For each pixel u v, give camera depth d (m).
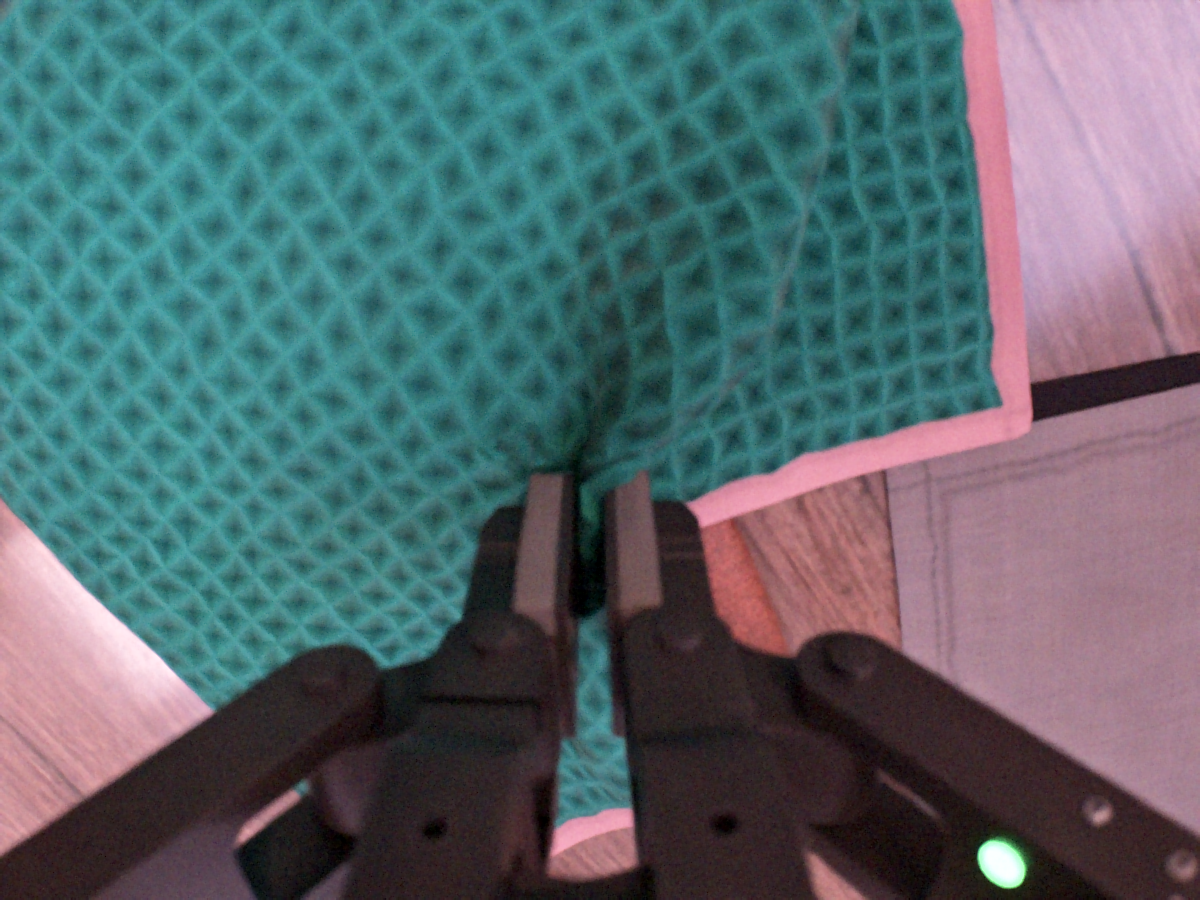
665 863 0.064
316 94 0.119
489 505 0.141
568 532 0.119
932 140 0.131
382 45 0.118
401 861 0.065
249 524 0.147
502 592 0.114
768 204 0.112
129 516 0.145
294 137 0.121
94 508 0.144
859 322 0.144
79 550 0.148
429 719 0.087
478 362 0.131
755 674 0.097
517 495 0.140
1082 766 0.074
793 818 0.067
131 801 0.077
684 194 0.117
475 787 0.072
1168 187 0.135
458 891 0.063
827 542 0.163
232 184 0.122
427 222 0.126
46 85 0.108
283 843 0.096
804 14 0.105
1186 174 0.134
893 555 0.164
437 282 0.128
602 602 0.134
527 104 0.122
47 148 0.113
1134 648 0.170
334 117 0.120
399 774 0.074
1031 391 0.149
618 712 0.112
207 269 0.127
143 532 0.147
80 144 0.114
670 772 0.073
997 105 0.129
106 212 0.121
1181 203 0.136
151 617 0.155
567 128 0.123
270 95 0.118
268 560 0.151
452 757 0.075
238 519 0.146
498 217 0.127
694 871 0.064
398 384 0.133
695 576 0.115
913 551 0.161
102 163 0.117
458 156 0.124
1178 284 0.142
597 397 0.132
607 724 0.145
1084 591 0.164
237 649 0.160
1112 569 0.162
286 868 0.092
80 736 0.186
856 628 0.170
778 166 0.111
